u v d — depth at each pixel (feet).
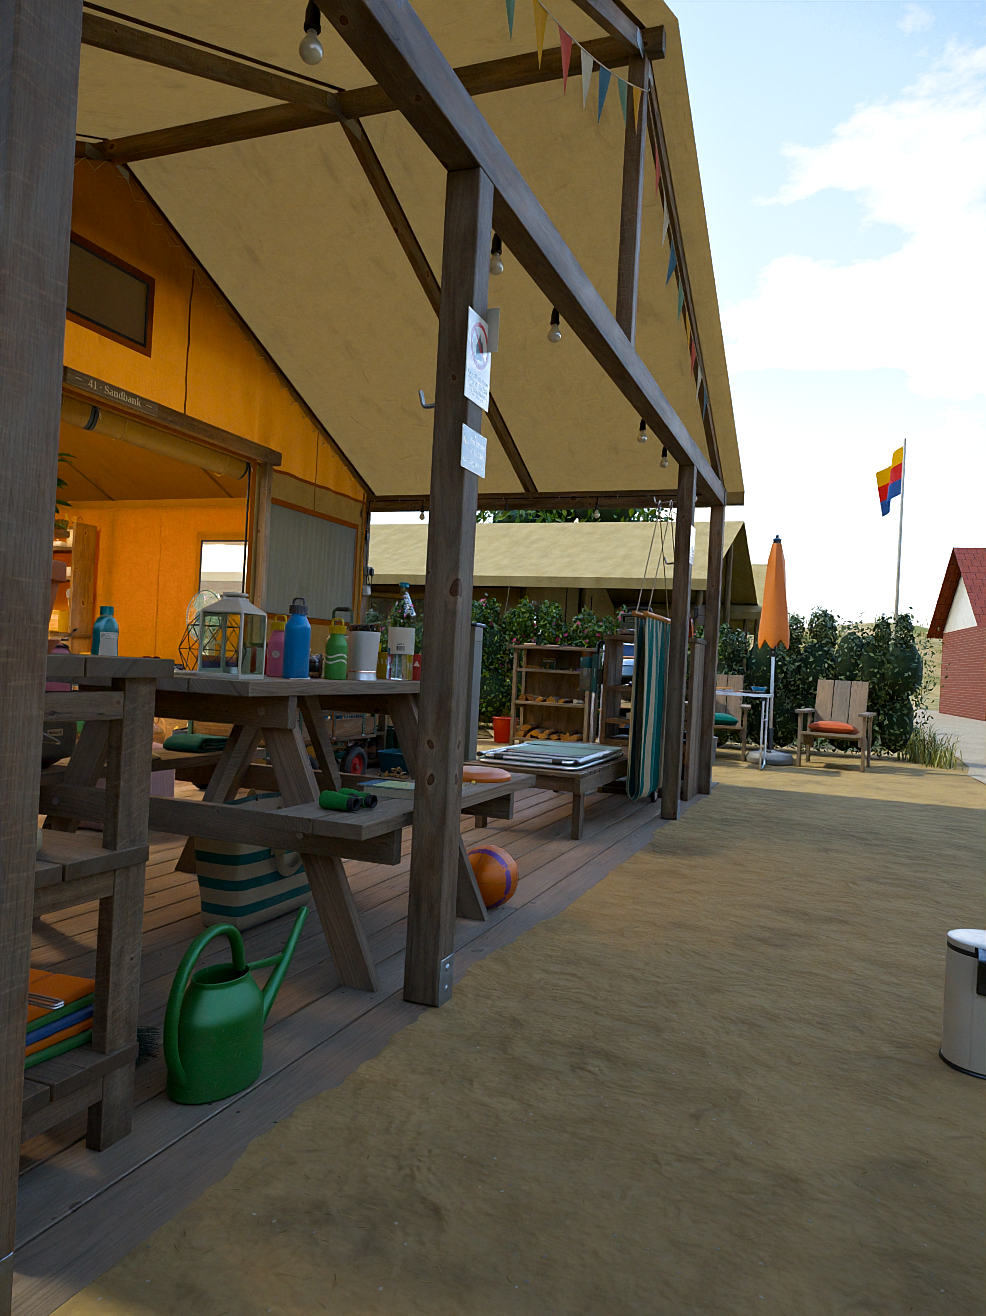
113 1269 3.955
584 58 9.584
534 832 14.914
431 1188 4.714
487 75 12.946
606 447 20.809
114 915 4.871
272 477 20.272
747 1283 4.108
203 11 9.860
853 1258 4.323
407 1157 4.988
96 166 15.239
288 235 16.788
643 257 15.722
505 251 16.147
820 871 13.068
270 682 7.310
